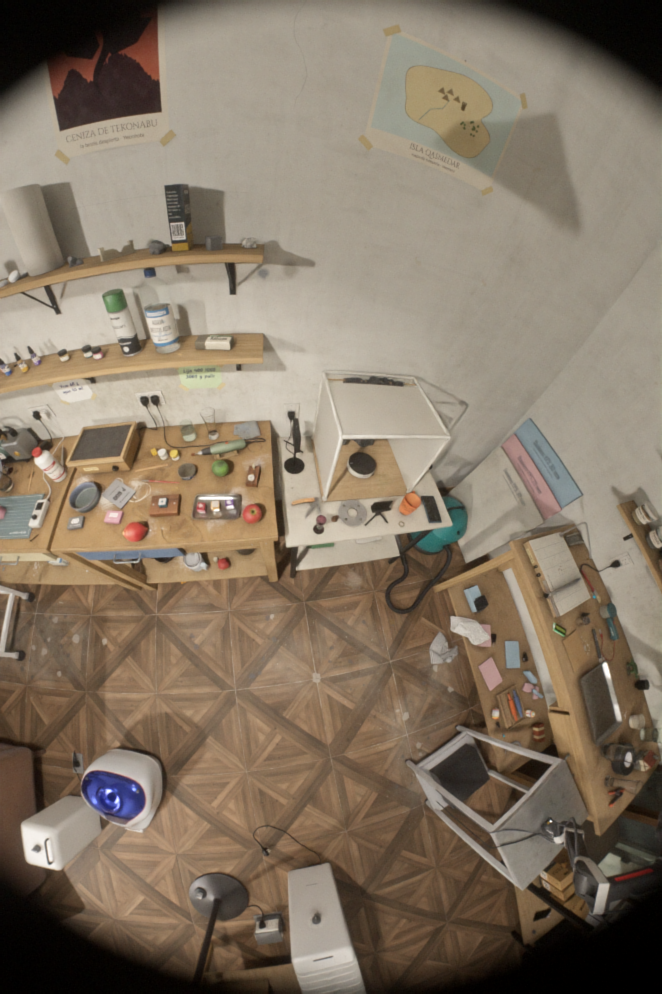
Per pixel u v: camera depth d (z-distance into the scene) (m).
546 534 1.119
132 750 0.903
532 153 0.375
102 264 0.407
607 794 0.451
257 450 1.096
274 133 0.351
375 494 1.210
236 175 0.420
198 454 1.002
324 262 0.670
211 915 0.401
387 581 1.743
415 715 1.277
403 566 1.823
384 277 0.734
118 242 0.468
